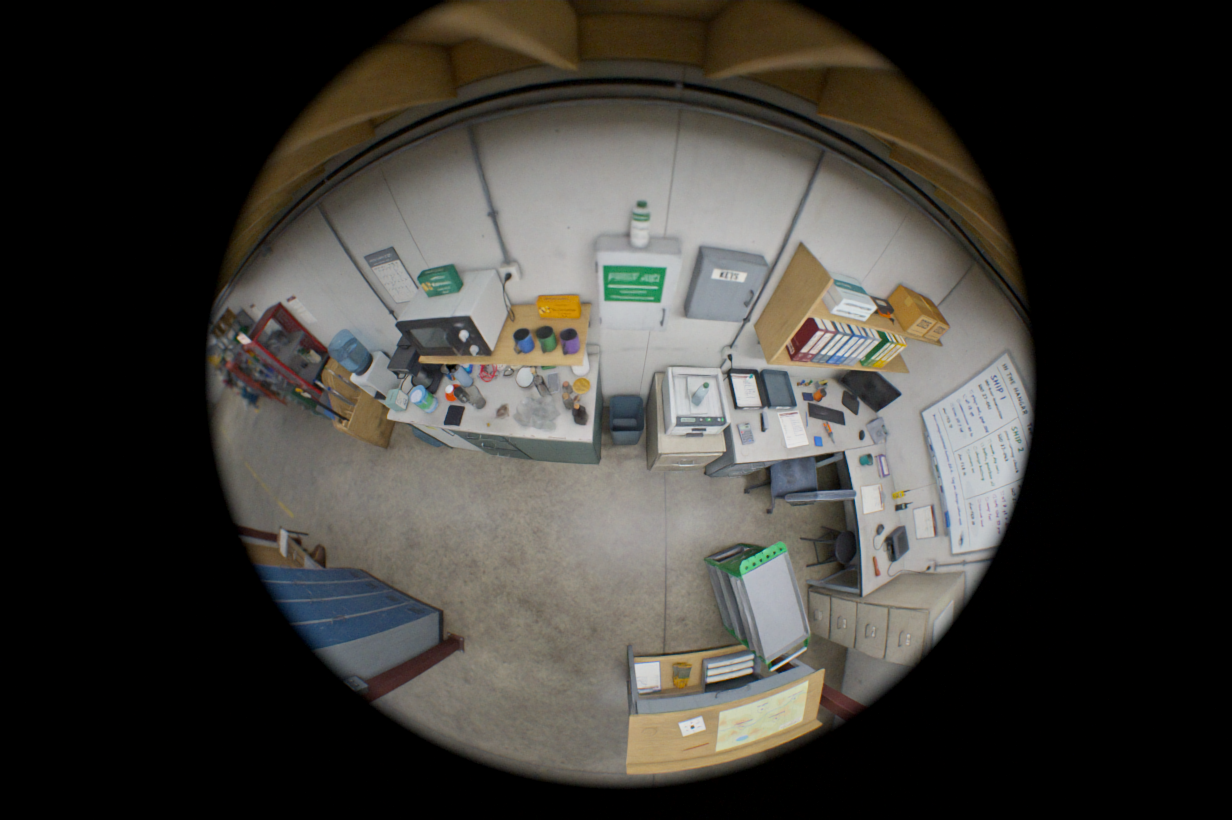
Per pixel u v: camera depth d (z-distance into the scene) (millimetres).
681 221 880
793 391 1727
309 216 530
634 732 424
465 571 1542
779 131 501
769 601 967
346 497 1670
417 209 740
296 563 755
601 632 1358
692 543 1778
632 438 2045
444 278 879
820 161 533
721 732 372
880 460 1335
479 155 611
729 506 1936
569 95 471
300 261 719
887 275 882
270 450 1637
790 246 902
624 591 1564
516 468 2098
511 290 1207
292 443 1830
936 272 723
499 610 1391
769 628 865
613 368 1846
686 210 836
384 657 507
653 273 957
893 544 923
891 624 489
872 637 556
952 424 788
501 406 1438
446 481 1970
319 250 724
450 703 687
